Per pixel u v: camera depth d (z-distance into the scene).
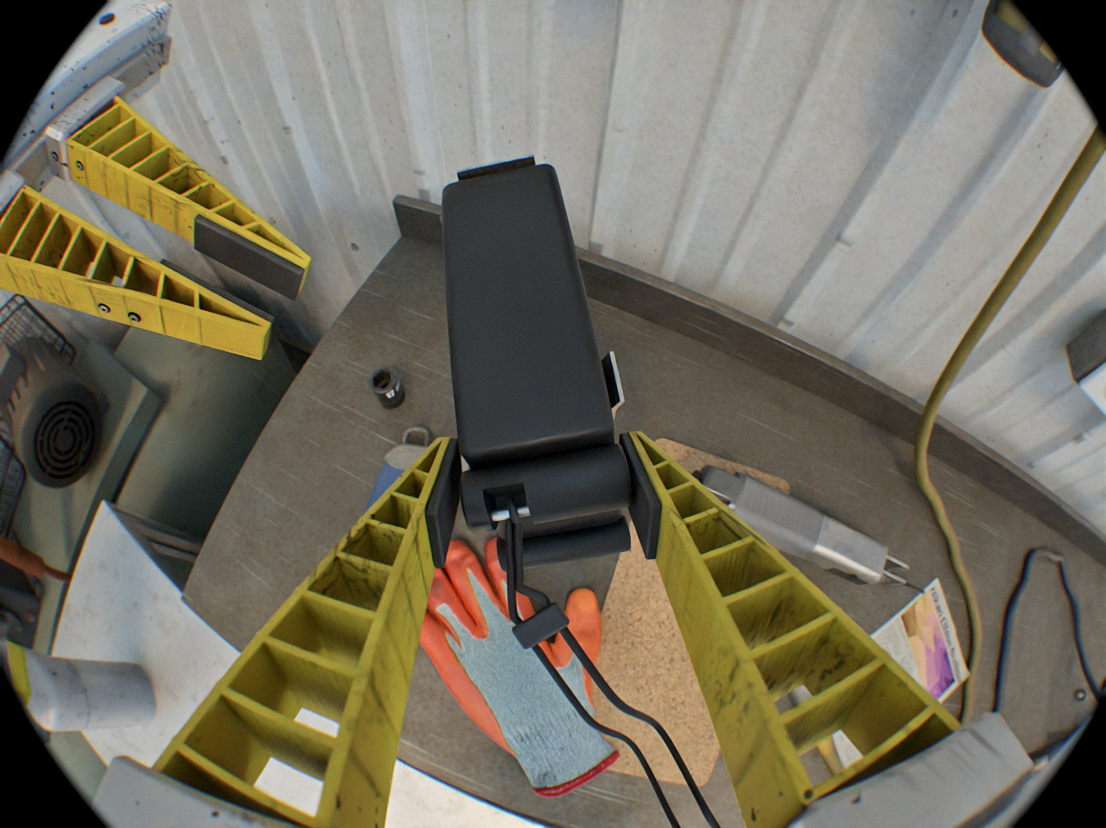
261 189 0.676
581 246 0.545
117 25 0.052
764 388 0.490
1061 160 0.164
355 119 0.473
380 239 0.692
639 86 0.327
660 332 0.510
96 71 0.055
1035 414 0.374
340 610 0.053
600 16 0.283
